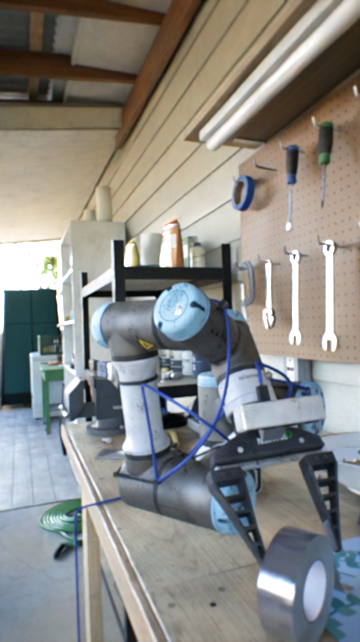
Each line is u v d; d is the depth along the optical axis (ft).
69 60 8.764
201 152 6.630
